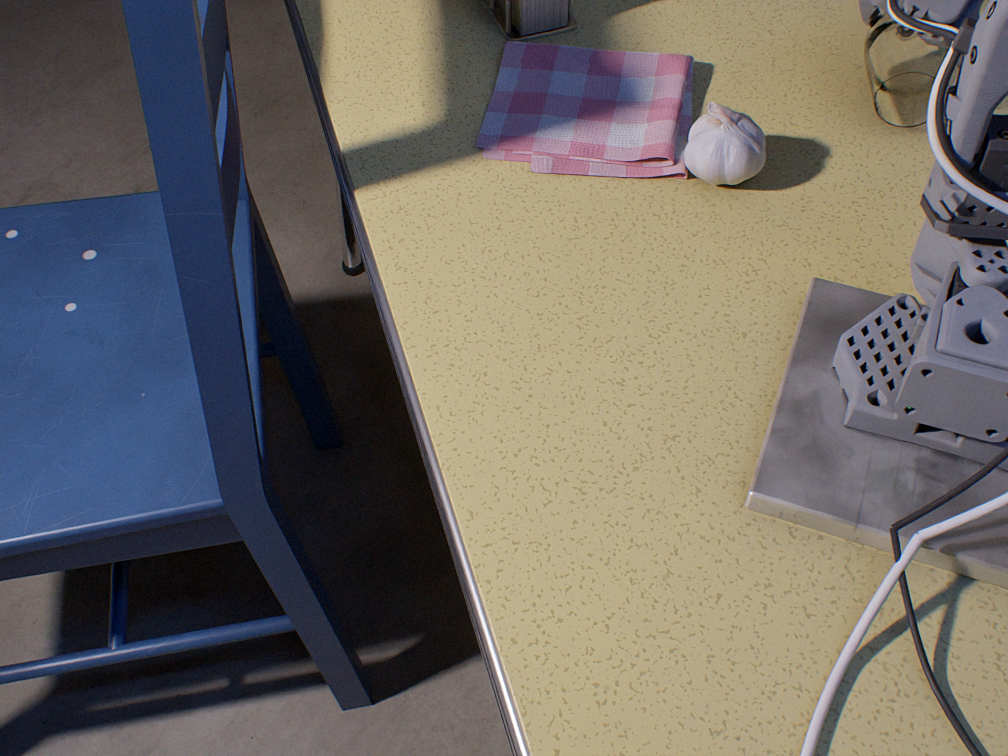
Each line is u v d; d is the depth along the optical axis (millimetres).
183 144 618
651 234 661
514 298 630
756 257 648
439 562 1372
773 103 739
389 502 1429
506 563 521
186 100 597
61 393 970
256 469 867
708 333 611
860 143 712
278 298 1246
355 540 1393
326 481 1451
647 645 494
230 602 1341
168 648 1083
